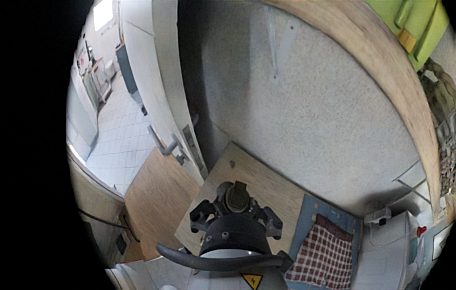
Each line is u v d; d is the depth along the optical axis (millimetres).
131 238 351
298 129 332
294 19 178
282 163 463
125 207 484
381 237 290
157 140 248
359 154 279
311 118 293
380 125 204
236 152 492
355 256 331
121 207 434
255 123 396
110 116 755
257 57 261
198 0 208
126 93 1119
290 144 382
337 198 454
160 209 761
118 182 543
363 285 180
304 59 220
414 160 166
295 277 264
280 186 472
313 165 392
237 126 452
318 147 337
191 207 319
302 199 466
